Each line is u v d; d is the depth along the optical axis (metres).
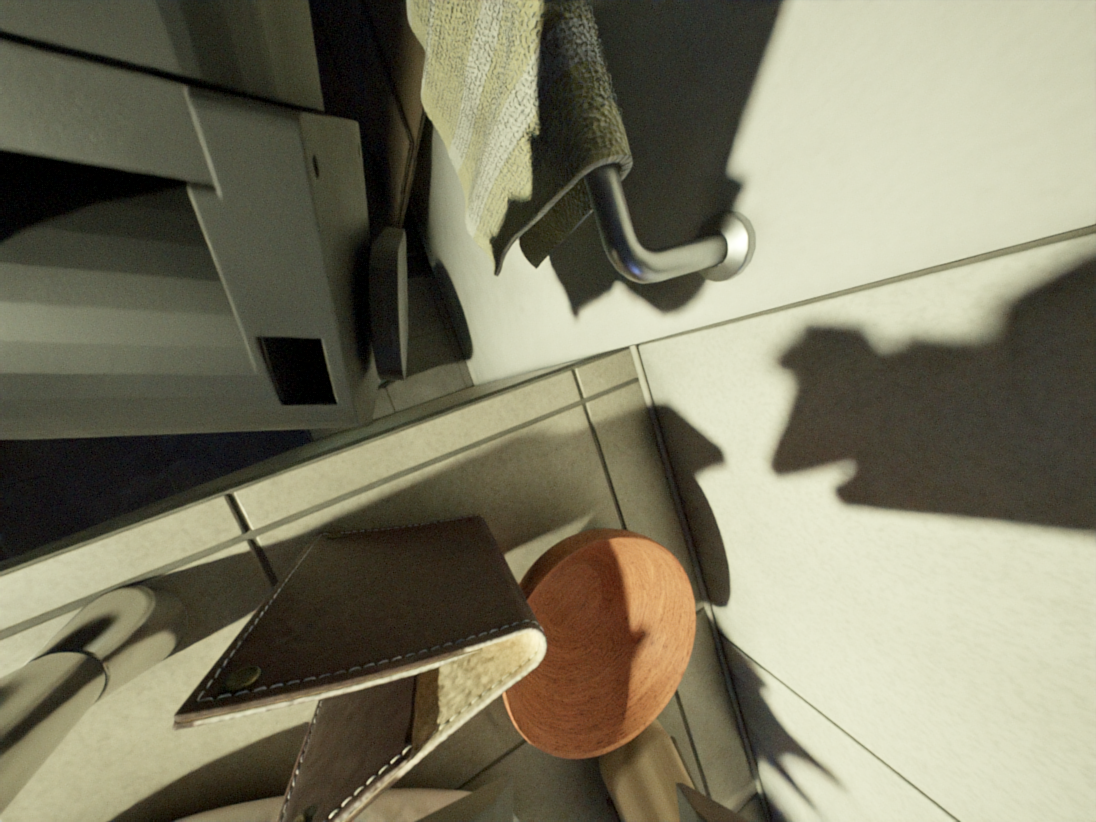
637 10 0.160
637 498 0.245
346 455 0.178
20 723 0.097
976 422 0.102
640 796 0.202
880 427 0.125
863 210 0.114
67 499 0.736
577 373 0.225
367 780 0.090
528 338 0.451
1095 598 0.094
